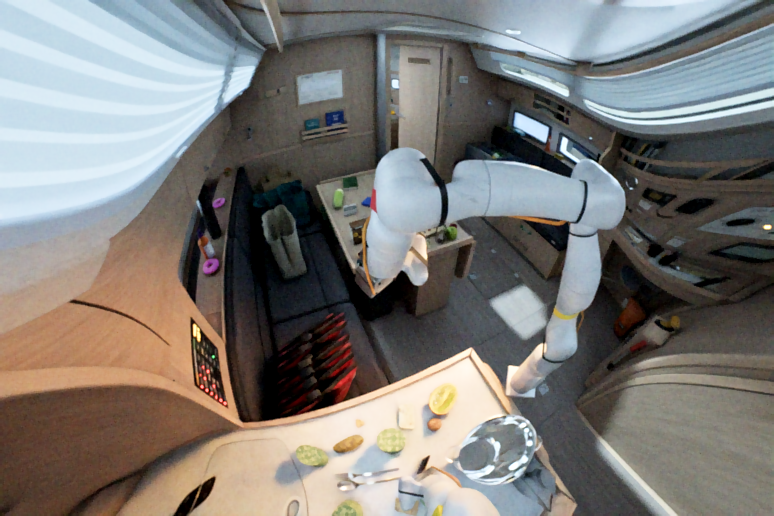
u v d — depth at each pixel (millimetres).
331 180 2139
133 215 284
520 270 2420
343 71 1970
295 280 1699
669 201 1332
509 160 2600
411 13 702
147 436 427
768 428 732
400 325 1998
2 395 243
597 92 1224
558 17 547
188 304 656
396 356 1809
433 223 306
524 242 2480
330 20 771
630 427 1002
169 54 322
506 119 3038
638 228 1601
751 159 1144
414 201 273
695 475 903
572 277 431
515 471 415
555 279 2328
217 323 965
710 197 1233
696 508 956
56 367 261
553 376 1609
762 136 1246
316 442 640
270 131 2064
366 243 397
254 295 1398
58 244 212
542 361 597
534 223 2274
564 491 477
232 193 1747
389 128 2539
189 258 1386
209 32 443
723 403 759
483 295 2207
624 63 1053
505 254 2582
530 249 2425
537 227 2251
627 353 1052
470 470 558
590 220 304
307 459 528
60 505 446
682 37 949
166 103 310
